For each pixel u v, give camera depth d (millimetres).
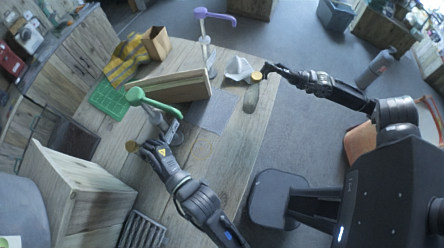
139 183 545
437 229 86
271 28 2175
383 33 1889
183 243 466
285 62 1908
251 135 615
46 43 955
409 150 166
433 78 1760
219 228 313
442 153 147
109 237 390
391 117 237
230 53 776
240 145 601
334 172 1395
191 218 306
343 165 1417
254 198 1112
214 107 658
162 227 468
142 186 541
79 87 1421
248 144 602
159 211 508
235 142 606
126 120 643
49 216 202
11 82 830
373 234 179
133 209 506
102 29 1417
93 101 682
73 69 1266
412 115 201
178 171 347
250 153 589
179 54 780
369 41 2170
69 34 1058
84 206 281
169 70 740
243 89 693
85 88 1510
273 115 1633
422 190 130
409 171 156
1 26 492
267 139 1538
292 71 477
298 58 1942
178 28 2193
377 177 226
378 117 265
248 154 588
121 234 460
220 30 2146
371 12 1733
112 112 655
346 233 246
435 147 153
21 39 722
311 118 1618
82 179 325
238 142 606
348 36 2213
